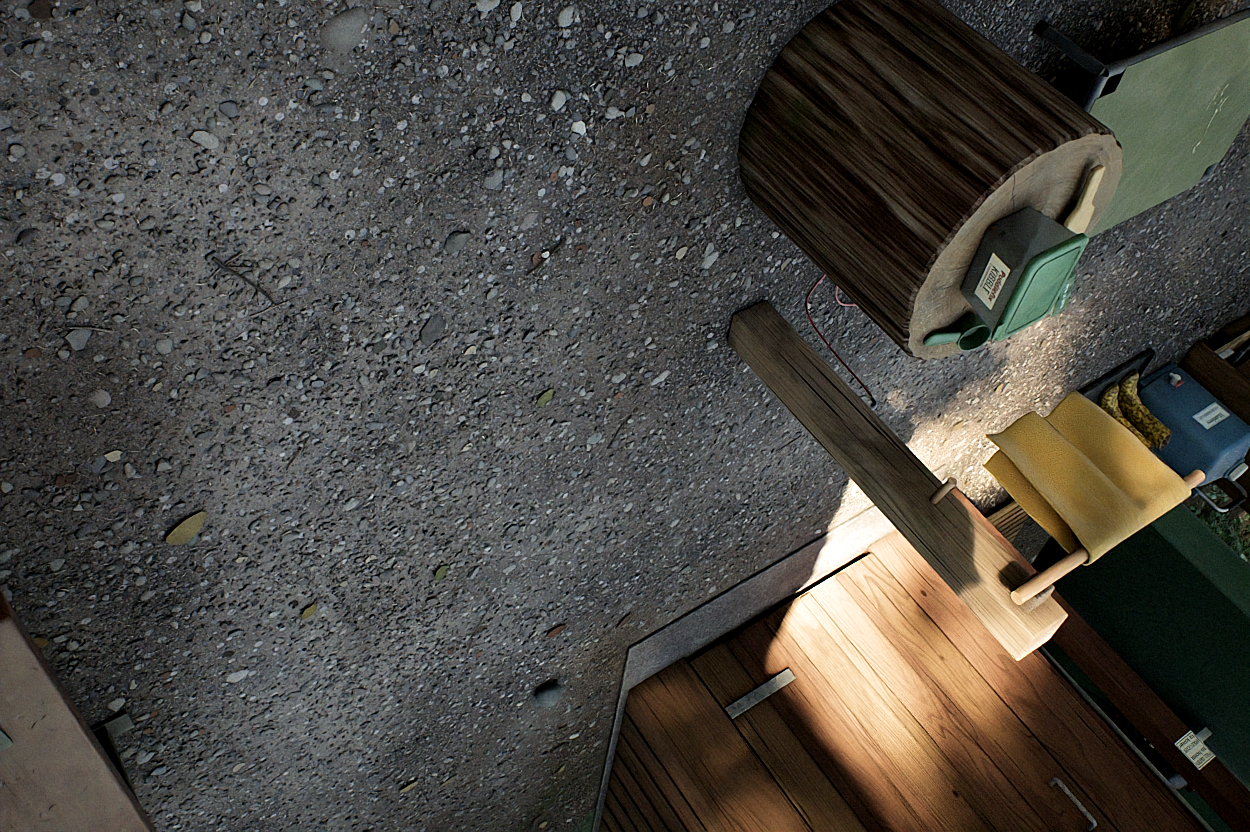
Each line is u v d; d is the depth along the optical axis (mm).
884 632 3813
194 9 1229
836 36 1816
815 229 1881
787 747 3532
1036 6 2226
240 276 1524
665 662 3624
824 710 3622
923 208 1694
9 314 1363
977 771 3547
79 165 1283
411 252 1684
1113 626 5179
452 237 1710
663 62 1719
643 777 3821
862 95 1769
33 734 1171
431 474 2124
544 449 2304
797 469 3174
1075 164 1737
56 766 1235
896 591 3928
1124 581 5010
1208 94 2527
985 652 3814
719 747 3509
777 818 3389
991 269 1725
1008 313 1718
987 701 3701
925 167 1696
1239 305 4791
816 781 3473
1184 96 2458
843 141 1781
